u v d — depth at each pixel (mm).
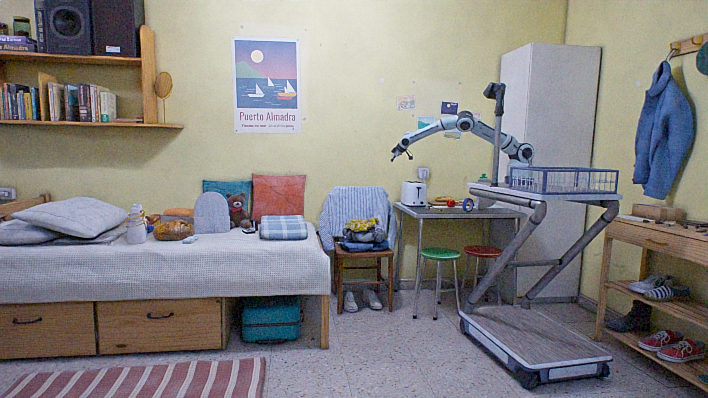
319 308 3055
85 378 2074
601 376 2148
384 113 3291
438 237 3495
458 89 3352
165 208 3145
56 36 2672
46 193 3012
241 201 2870
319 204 3311
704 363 2155
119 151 3045
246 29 3061
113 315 2272
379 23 3193
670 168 2403
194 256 2294
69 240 2340
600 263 3025
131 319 2289
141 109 3030
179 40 3005
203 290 2288
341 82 3211
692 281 2330
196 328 2347
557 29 3405
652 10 2590
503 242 3316
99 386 2013
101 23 2721
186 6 2983
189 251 2303
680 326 2402
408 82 3286
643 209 2457
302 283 2363
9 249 2212
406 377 2159
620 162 2842
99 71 2957
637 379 2185
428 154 3387
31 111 2732
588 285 3148
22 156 2957
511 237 3196
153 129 3059
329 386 2063
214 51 3049
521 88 3058
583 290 3202
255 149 3184
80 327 2255
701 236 1934
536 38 3390
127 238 2378
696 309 2143
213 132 3123
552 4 3371
